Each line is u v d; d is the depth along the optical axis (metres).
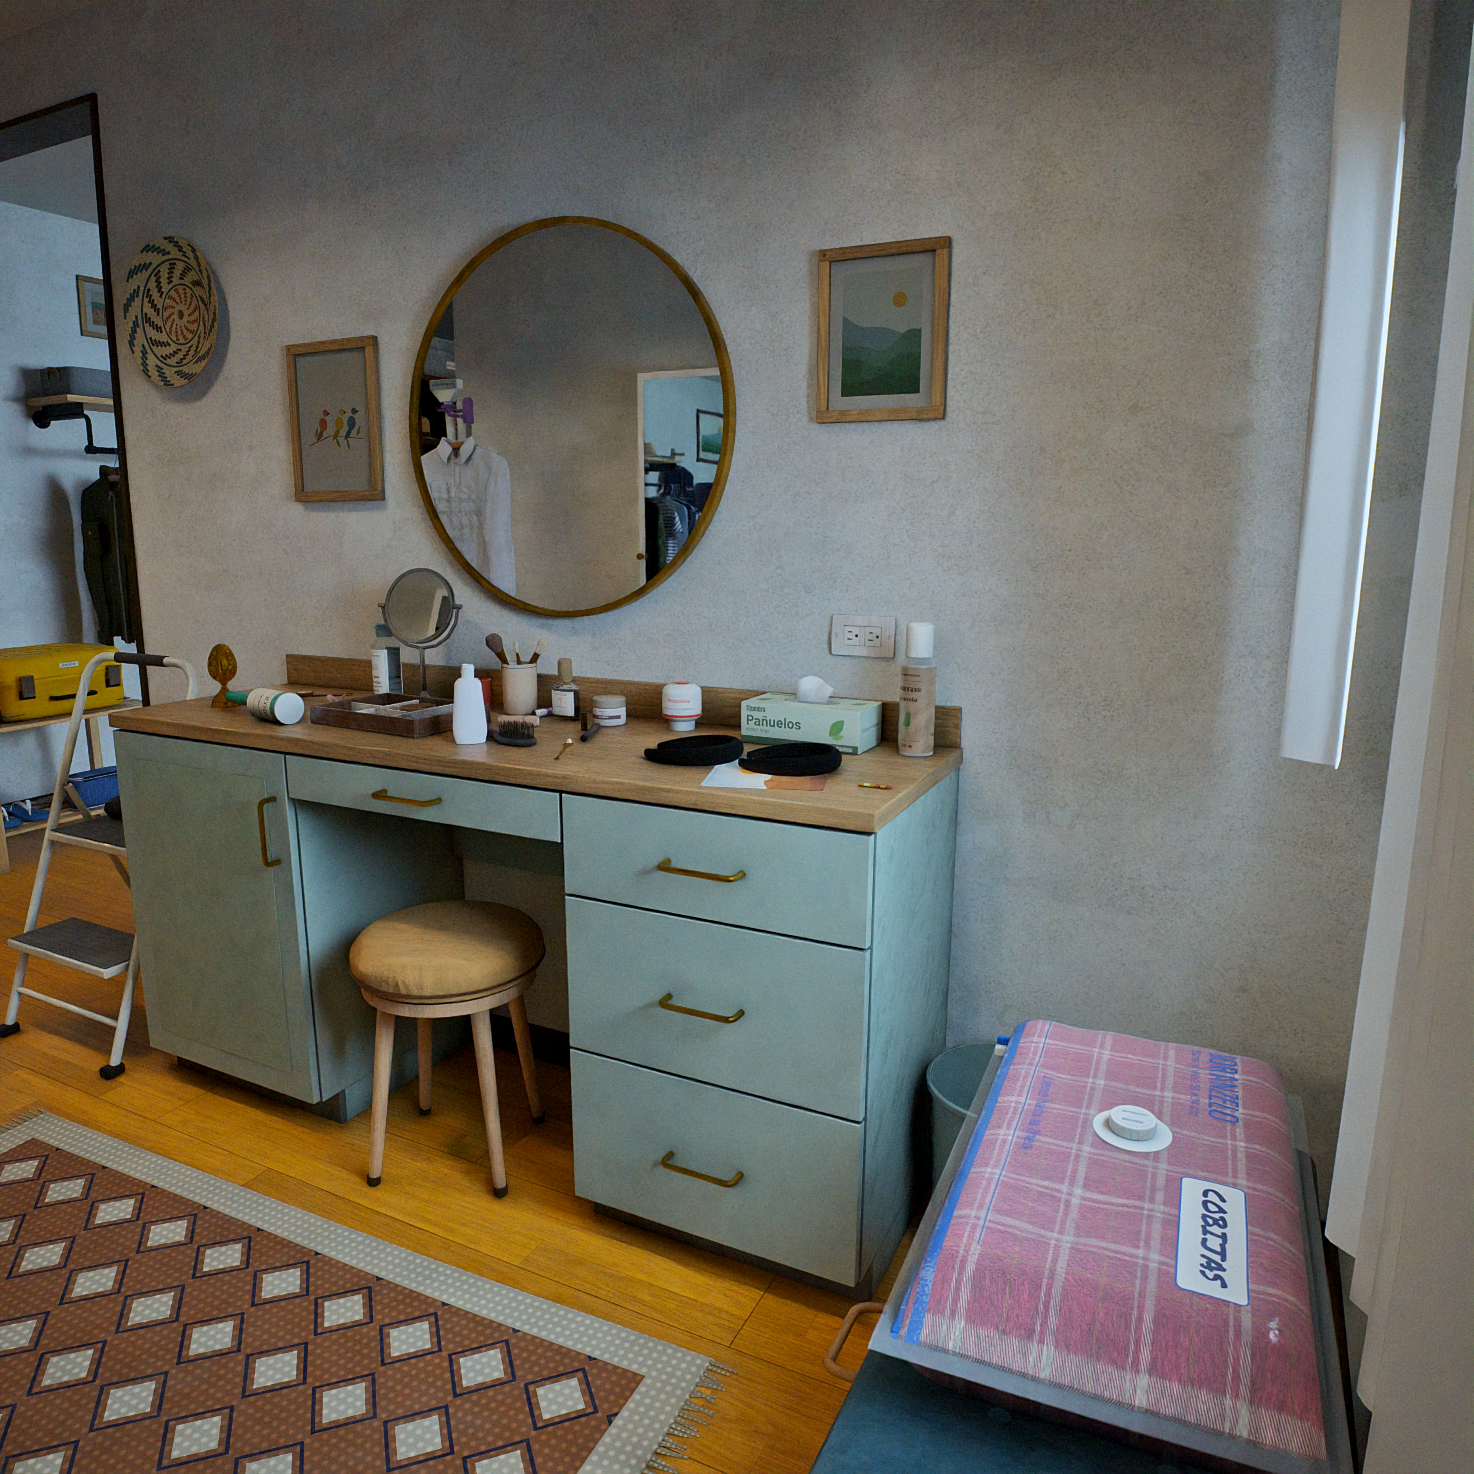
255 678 2.530
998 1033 1.841
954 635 1.754
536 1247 1.710
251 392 2.373
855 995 1.433
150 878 2.097
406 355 2.158
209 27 2.247
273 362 2.327
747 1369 1.459
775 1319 1.555
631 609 2.023
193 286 2.392
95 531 4.114
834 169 1.705
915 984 1.652
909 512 1.751
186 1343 1.484
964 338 1.662
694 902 1.524
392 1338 1.504
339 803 1.815
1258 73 1.422
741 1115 1.553
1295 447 1.485
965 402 1.679
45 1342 1.475
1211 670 1.586
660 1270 1.659
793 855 1.438
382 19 2.043
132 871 2.123
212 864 1.999
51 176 3.608
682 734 1.875
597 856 1.587
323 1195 1.836
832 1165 1.498
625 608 2.029
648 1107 1.628
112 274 2.517
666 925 1.553
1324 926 1.576
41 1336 1.486
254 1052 2.044
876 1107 1.518
